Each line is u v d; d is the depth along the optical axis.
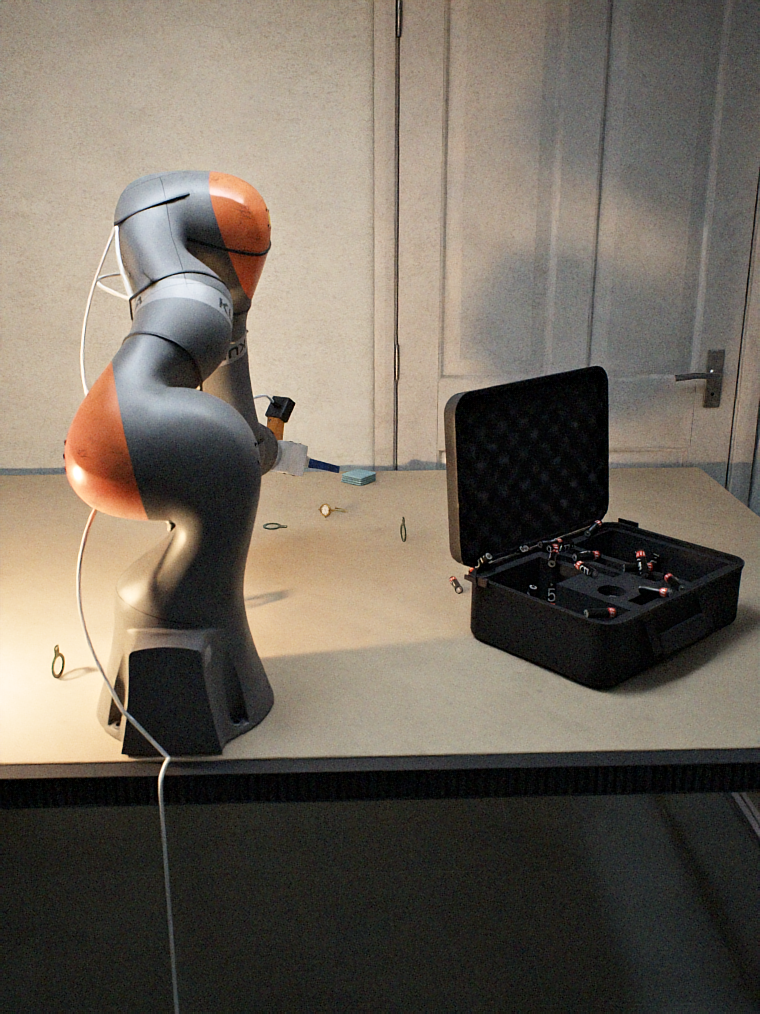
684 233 2.595
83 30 2.434
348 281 2.617
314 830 2.525
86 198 2.550
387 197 2.543
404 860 2.416
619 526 1.853
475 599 1.626
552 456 1.760
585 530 1.808
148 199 1.491
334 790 1.307
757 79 2.483
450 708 1.441
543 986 2.045
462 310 2.648
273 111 2.493
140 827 2.536
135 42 2.443
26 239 2.578
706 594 1.608
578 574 1.666
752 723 1.402
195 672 1.290
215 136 2.509
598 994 2.025
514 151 2.531
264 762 1.316
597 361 2.697
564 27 2.449
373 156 2.526
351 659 1.585
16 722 1.405
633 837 2.498
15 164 2.524
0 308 2.630
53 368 2.678
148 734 1.298
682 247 2.605
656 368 2.705
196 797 1.306
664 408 2.728
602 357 2.691
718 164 2.541
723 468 2.779
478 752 1.334
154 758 1.320
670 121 2.514
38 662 1.575
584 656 1.484
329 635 1.666
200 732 1.316
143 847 2.462
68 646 1.628
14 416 2.716
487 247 2.601
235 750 1.338
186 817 2.575
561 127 2.514
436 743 1.354
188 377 1.406
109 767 1.306
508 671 1.547
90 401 1.312
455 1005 1.998
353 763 1.314
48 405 2.708
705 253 2.610
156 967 2.093
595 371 1.789
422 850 2.451
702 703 1.455
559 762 1.316
